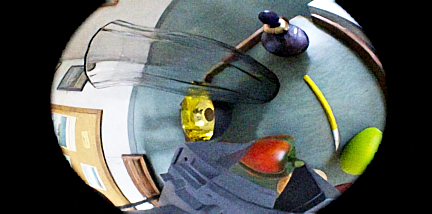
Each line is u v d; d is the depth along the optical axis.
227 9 0.261
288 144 0.072
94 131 0.135
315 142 0.075
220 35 0.464
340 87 0.055
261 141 0.100
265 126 0.144
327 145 0.058
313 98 0.089
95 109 0.174
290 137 0.085
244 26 0.402
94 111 0.167
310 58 0.086
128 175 0.136
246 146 0.075
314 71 0.085
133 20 0.155
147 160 0.247
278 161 0.060
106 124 0.204
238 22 0.367
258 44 0.157
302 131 0.096
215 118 0.129
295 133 0.104
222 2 0.205
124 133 0.250
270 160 0.064
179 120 0.464
